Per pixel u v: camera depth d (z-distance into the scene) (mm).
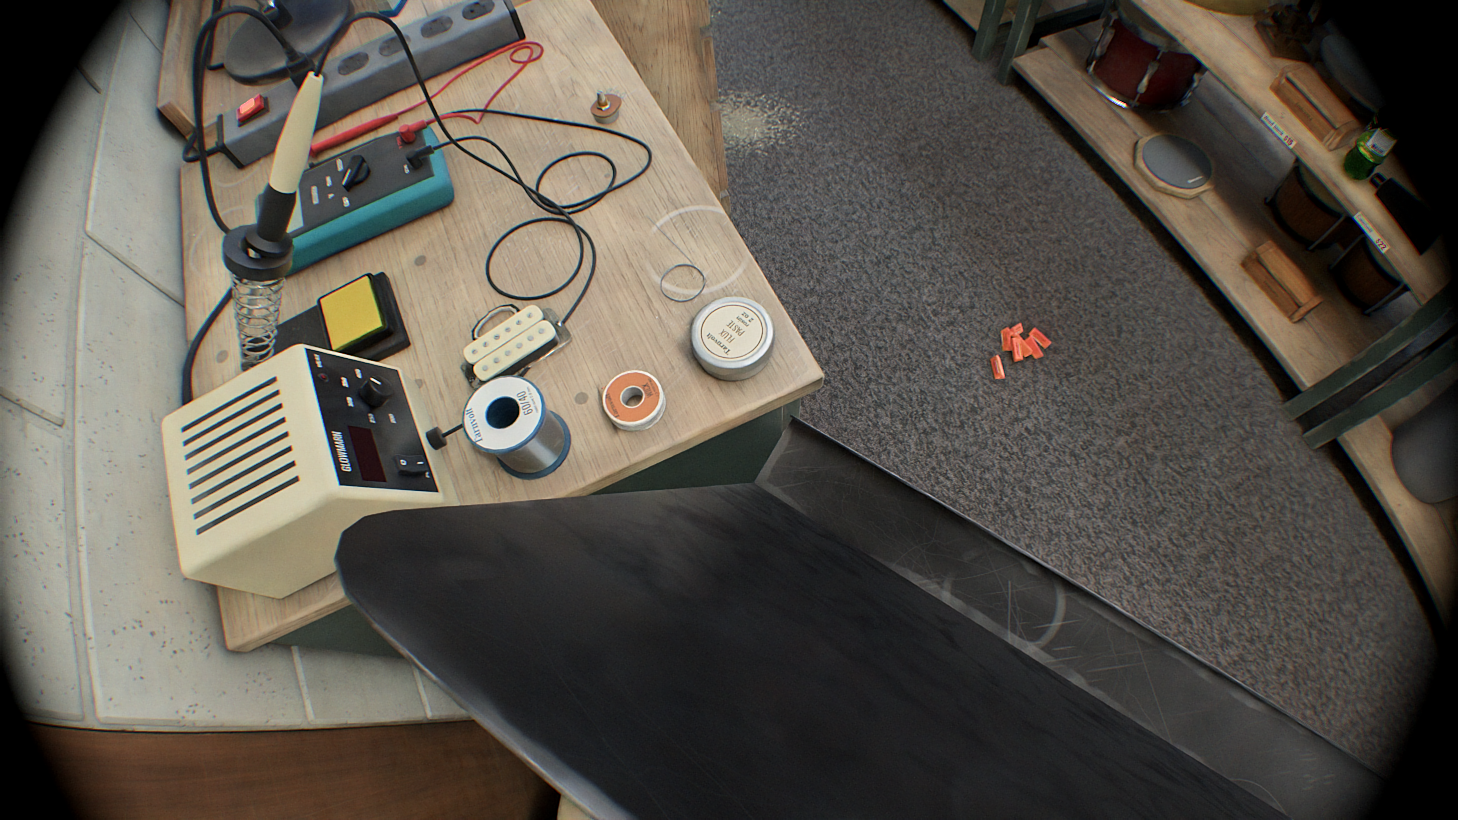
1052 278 1512
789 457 424
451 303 527
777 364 481
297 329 518
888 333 1493
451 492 452
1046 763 205
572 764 92
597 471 463
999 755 190
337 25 669
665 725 115
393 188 532
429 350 512
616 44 626
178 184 628
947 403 1420
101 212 483
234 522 363
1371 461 1186
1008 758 191
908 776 146
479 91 619
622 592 158
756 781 113
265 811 405
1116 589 1247
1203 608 1216
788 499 423
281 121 594
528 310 494
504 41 633
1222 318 1438
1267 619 1194
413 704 671
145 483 434
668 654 141
